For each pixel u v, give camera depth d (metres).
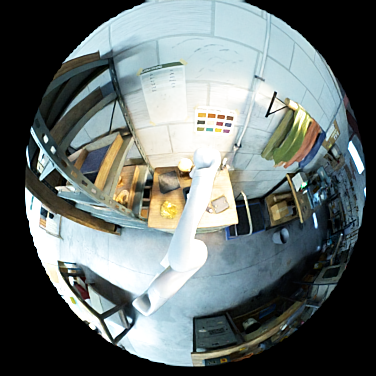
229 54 0.195
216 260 1.229
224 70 0.267
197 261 0.209
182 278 0.229
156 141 0.596
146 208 0.818
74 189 0.267
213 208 0.639
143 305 0.181
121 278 0.908
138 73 0.236
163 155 0.708
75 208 0.527
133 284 0.905
